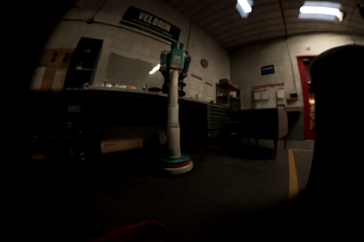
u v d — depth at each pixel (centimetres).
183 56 105.5
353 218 15.6
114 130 120.2
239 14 202.9
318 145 48.9
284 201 55.9
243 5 161.5
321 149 45.1
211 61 317.9
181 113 231.9
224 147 232.8
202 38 272.1
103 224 21.3
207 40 292.7
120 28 86.5
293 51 256.1
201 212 52.8
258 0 140.7
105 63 89.8
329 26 128.9
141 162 124.7
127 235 22.4
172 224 40.5
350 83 23.8
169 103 103.3
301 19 161.3
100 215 25.4
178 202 60.1
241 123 183.8
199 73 276.8
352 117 25.6
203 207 57.5
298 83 267.1
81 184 38.1
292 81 278.4
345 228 14.9
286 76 288.3
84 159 64.2
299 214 40.7
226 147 232.5
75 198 21.4
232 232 38.0
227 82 319.2
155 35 151.4
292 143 243.1
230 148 222.5
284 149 192.3
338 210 24.7
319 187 41.0
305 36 213.5
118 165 101.0
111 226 23.4
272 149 199.3
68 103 48.5
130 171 93.0
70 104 52.2
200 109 229.6
